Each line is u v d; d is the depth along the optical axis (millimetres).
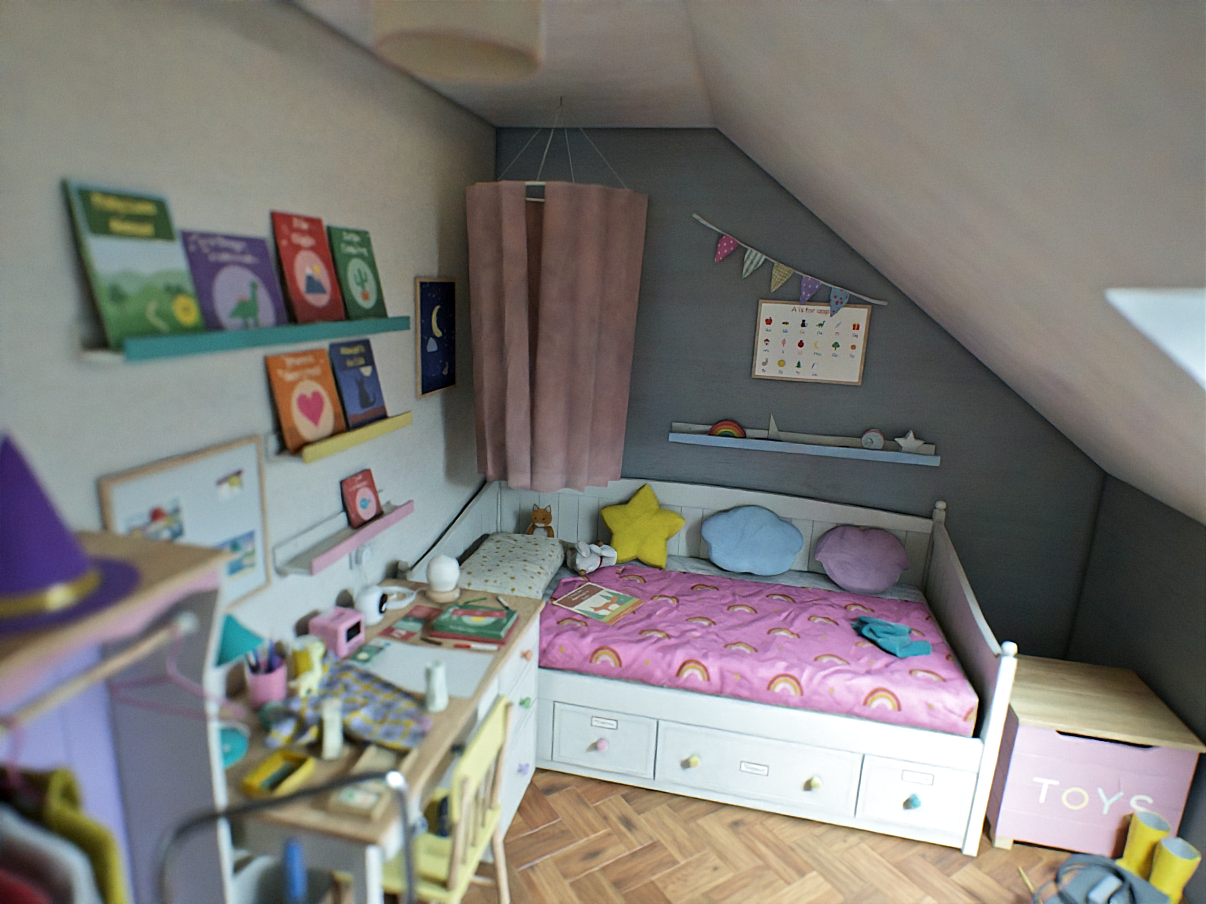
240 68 1564
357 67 1997
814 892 2091
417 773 1496
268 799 979
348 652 1934
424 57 1259
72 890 929
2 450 965
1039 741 2182
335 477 2085
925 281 2261
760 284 2946
